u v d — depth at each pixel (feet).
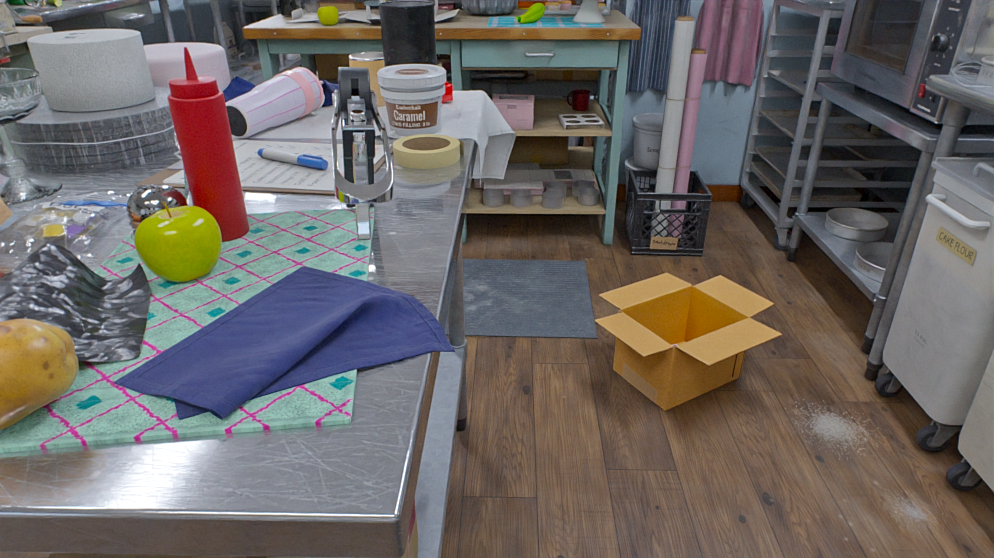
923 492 5.240
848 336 7.252
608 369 6.711
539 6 8.209
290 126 3.920
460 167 3.253
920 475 5.403
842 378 6.573
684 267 8.739
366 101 2.510
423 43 3.861
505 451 5.657
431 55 3.939
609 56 8.105
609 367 6.742
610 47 8.055
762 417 6.048
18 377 1.439
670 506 5.115
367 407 1.616
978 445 4.880
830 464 5.515
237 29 19.431
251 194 2.923
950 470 5.218
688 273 8.586
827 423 5.973
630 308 6.438
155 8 15.157
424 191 2.954
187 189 2.602
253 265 2.268
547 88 10.371
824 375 6.617
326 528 1.330
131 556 2.858
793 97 9.658
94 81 3.183
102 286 2.073
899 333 5.886
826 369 6.707
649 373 6.191
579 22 8.244
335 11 8.041
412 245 2.448
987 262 4.784
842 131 9.043
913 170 9.694
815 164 8.215
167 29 12.202
